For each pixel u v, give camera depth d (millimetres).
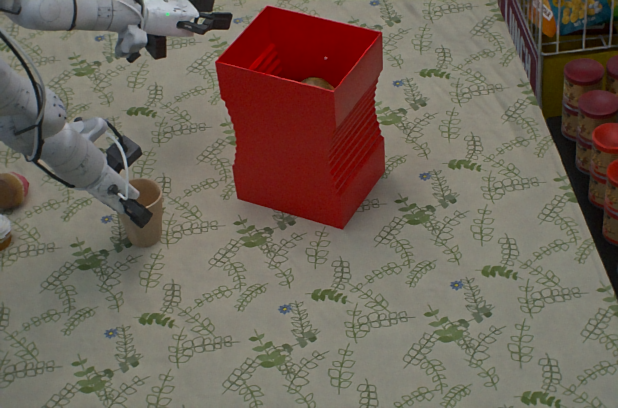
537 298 2428
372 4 3094
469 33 2995
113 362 2382
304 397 2301
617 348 2335
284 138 2503
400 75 2905
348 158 2551
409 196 2636
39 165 2283
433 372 2322
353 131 2550
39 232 2627
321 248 2550
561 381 2292
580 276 2460
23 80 2176
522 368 2317
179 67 2971
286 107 2453
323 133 2451
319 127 2447
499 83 2865
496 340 2365
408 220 2589
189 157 2757
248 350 2383
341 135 2503
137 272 2535
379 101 2847
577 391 2275
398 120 2800
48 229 2632
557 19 3351
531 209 2590
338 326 2410
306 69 2624
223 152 2762
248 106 2493
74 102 2906
